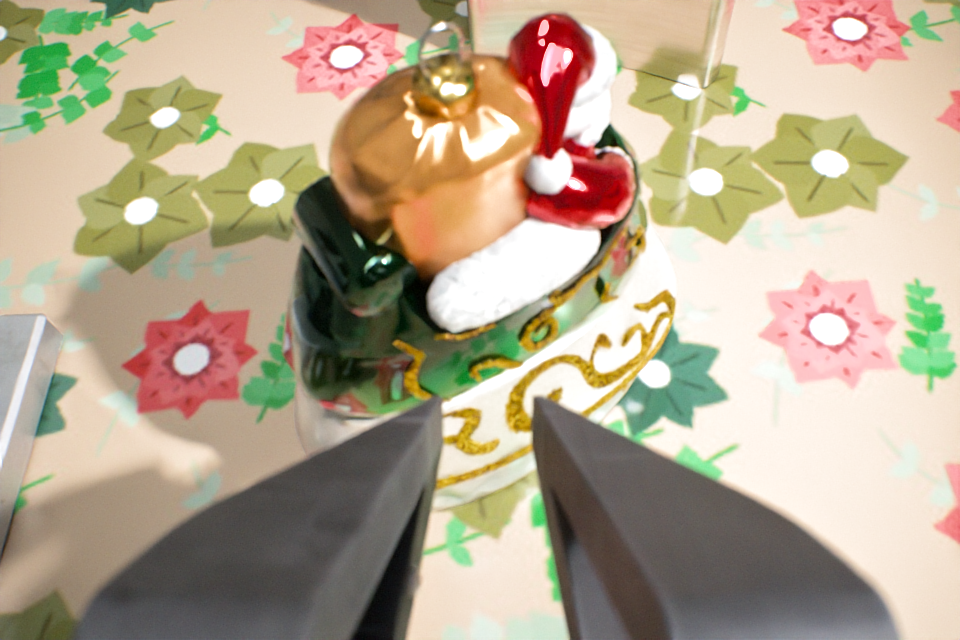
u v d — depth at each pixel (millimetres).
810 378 246
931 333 252
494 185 145
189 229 286
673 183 287
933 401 240
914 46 316
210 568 77
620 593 86
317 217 159
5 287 276
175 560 78
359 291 153
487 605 216
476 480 213
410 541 121
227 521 87
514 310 167
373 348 165
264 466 239
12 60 335
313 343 170
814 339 252
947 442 233
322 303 163
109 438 246
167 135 309
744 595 72
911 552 218
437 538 226
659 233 276
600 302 193
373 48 329
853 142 293
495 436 202
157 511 233
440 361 173
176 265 278
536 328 182
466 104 136
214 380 254
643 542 83
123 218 289
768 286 263
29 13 350
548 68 142
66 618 219
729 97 307
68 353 262
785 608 71
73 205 294
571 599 115
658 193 285
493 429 201
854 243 270
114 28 343
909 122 296
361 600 89
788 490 228
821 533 222
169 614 70
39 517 234
